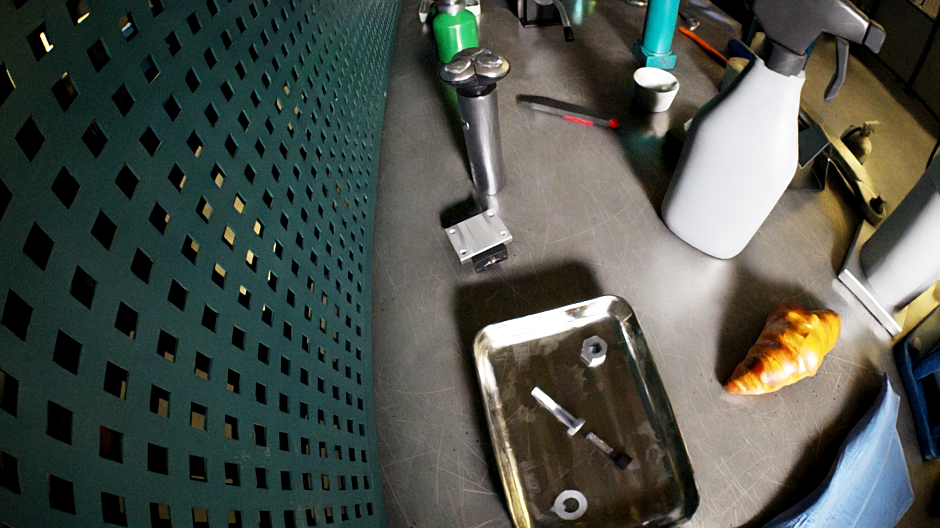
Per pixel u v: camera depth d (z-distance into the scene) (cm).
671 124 46.9
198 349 10.2
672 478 21.8
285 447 16.4
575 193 40.2
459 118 48.9
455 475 24.1
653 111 48.4
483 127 32.8
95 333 5.4
